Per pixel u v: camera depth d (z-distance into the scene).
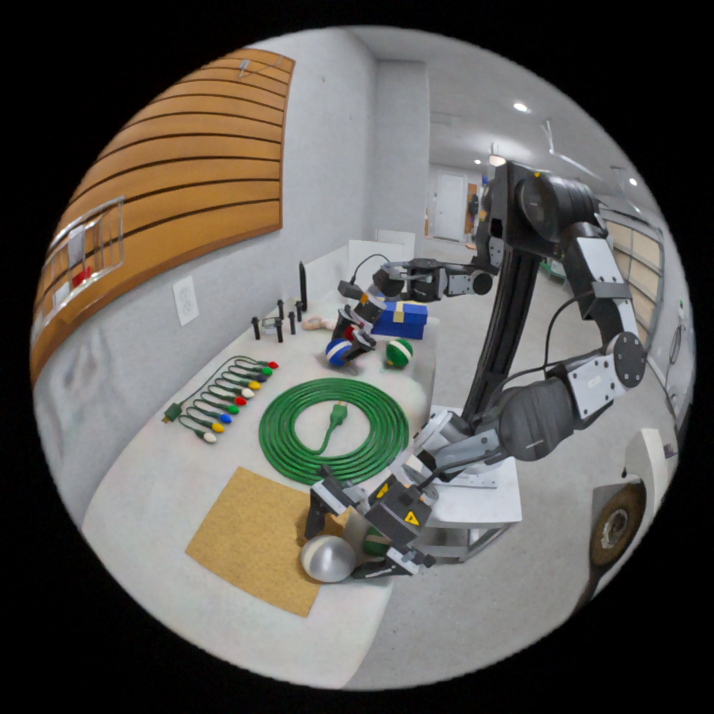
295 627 0.180
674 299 1.162
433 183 7.553
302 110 0.697
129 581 0.107
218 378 0.587
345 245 1.583
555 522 0.854
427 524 0.596
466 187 7.267
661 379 1.693
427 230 8.354
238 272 0.736
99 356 0.317
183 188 0.416
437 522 0.577
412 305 0.781
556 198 0.202
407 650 0.435
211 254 0.602
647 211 1.232
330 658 0.133
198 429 0.441
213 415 0.479
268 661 0.100
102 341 0.322
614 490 0.861
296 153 0.805
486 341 0.557
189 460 0.390
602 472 1.017
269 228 0.793
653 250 1.552
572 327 2.849
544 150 2.489
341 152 1.171
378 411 0.524
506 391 0.262
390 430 0.482
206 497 0.336
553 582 0.550
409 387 0.599
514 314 0.461
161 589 0.151
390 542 0.259
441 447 0.220
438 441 0.222
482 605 0.585
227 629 0.141
